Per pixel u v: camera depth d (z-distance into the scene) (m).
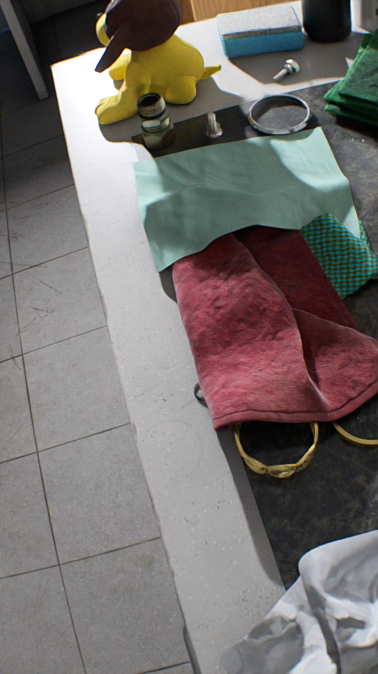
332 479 0.434
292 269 0.527
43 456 1.475
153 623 1.220
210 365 0.486
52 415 1.530
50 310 1.706
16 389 1.590
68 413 1.526
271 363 0.469
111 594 1.268
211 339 0.495
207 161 0.620
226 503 0.440
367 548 0.376
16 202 1.975
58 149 2.084
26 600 1.286
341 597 0.354
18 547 1.359
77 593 1.280
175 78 0.659
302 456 0.447
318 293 0.511
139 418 0.489
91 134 0.689
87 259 1.780
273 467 0.420
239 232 0.561
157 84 0.662
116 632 1.220
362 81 0.611
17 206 1.963
